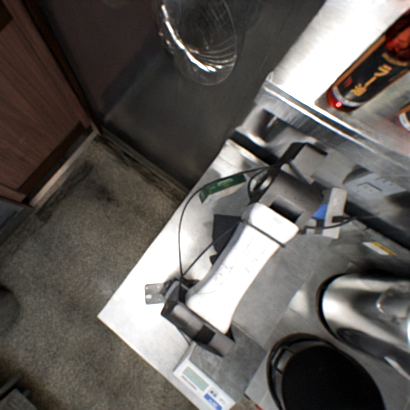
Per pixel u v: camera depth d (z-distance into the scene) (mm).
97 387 1440
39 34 975
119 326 744
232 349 673
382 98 299
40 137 1294
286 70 308
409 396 836
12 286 1546
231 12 460
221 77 593
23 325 1505
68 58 1096
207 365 666
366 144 286
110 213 1623
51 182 1665
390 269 791
